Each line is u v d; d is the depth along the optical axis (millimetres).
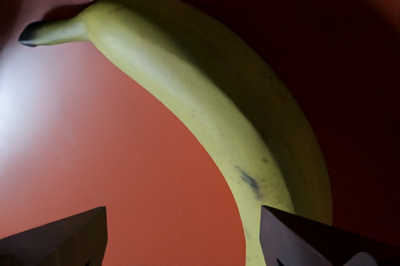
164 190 279
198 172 264
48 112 287
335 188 236
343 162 228
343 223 243
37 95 284
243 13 213
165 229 294
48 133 295
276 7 206
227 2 214
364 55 201
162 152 267
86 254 127
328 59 208
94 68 259
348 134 220
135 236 307
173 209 284
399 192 223
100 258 140
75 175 303
